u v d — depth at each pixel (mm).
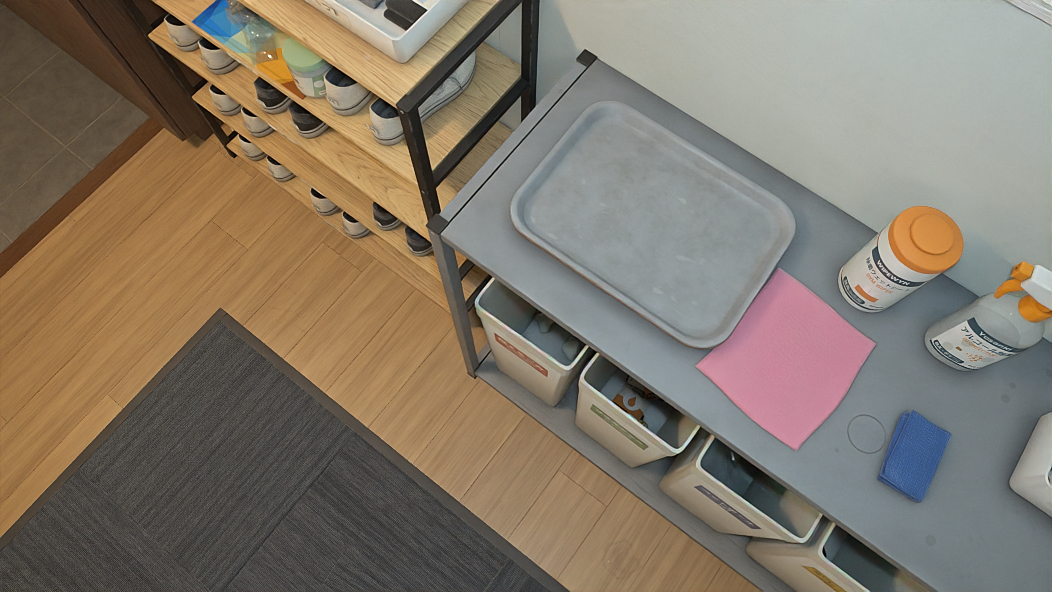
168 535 1703
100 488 1742
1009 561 866
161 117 1925
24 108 2130
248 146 1928
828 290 990
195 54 1558
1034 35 665
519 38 1226
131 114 2127
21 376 1840
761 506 1508
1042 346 965
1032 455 881
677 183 1035
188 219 2006
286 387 1835
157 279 1941
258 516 1722
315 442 1787
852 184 985
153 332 1888
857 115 883
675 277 983
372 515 1727
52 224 1994
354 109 1223
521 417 1822
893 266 859
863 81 836
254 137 1754
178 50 1562
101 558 1682
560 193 1026
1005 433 922
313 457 1774
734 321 943
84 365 1853
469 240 1009
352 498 1741
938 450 899
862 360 952
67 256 1961
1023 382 947
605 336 962
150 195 2031
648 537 1724
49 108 2131
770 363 949
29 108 2130
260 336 1888
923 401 936
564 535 1723
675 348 957
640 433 1285
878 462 907
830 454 910
